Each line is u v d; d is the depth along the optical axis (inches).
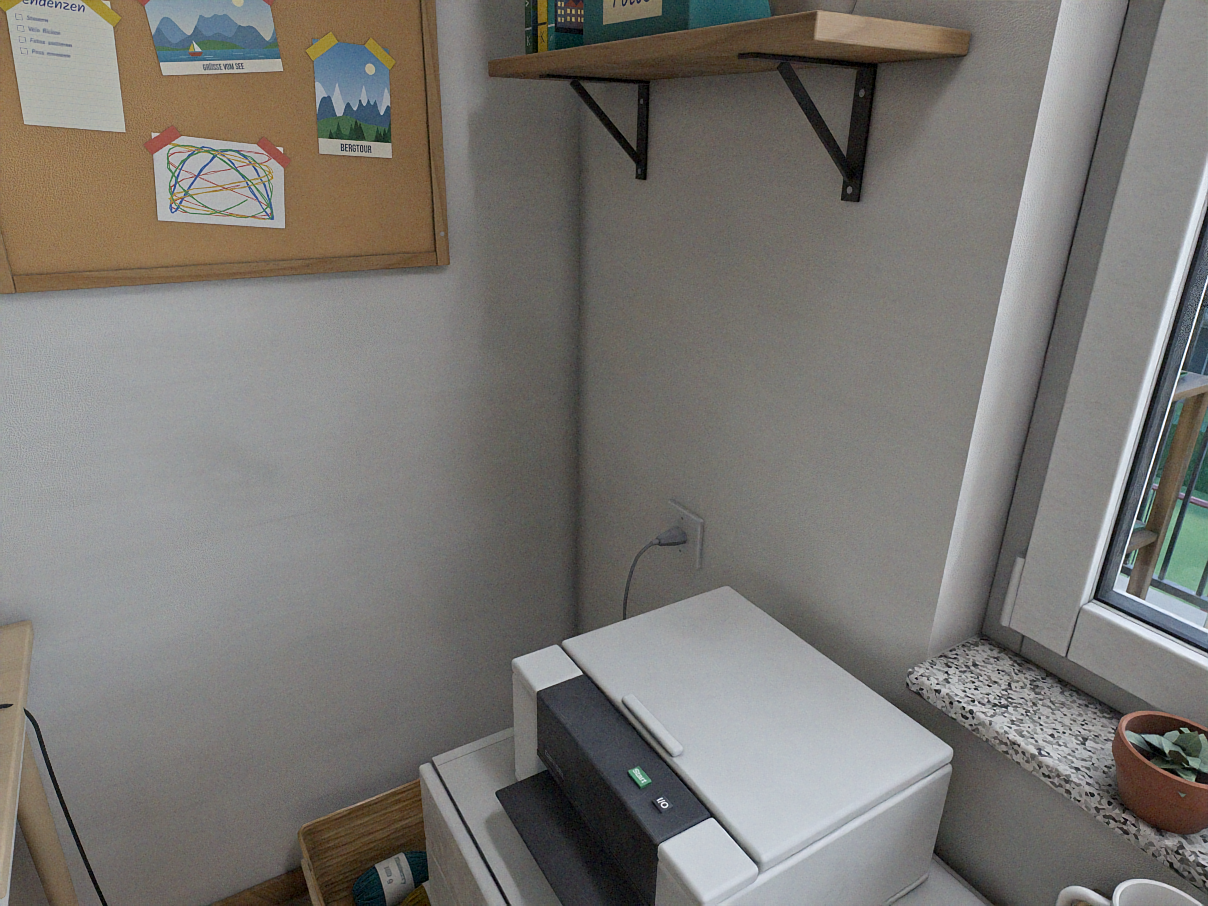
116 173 39.91
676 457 49.92
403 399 52.48
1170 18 26.00
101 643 47.46
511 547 61.16
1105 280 29.18
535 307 55.39
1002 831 33.81
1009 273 29.31
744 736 32.80
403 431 53.23
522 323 55.27
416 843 63.01
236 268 44.01
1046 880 32.39
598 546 61.40
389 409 52.19
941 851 36.96
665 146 45.15
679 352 47.61
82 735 48.67
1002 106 28.16
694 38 29.77
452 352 53.21
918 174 31.54
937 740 32.83
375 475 53.21
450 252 50.86
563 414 59.63
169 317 43.66
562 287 56.00
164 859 54.36
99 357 42.53
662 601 54.61
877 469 36.09
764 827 28.49
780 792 30.03
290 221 44.89
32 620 45.06
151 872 54.17
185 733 52.15
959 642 36.84
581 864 32.67
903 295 33.18
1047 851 32.10
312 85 43.22
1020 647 35.98
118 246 40.98
